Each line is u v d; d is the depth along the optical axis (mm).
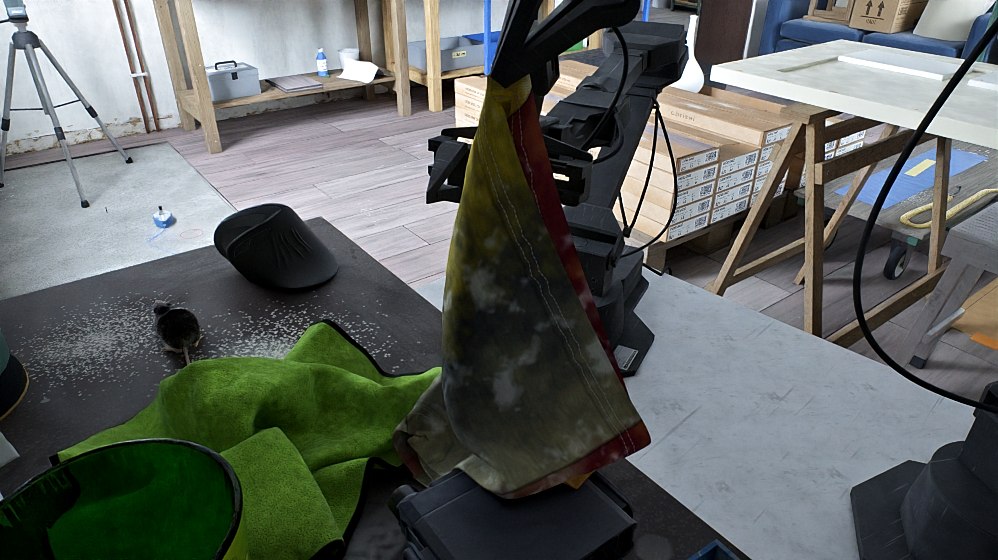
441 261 2382
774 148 1572
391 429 455
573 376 407
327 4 3920
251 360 467
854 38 4070
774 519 637
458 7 4450
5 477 442
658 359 854
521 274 378
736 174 2302
